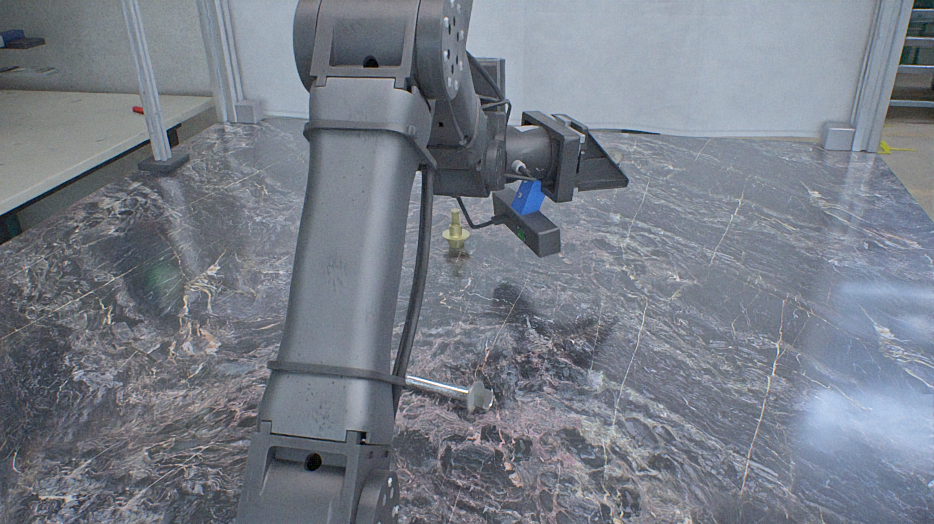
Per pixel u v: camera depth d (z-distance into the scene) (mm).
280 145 1273
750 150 1187
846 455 558
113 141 1369
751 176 1084
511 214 805
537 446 578
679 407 615
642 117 1282
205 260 884
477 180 637
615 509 517
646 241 898
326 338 367
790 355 677
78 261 891
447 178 651
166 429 607
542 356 687
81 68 1927
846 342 694
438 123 566
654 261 851
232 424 611
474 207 1006
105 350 715
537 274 830
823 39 1163
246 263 874
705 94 1222
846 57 1165
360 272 372
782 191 1029
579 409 617
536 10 1237
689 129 1254
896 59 1094
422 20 391
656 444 576
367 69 392
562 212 983
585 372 663
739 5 1153
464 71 537
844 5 1132
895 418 595
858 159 1138
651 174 1101
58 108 1597
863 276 806
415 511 521
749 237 901
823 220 940
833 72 1182
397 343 713
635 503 522
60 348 720
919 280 795
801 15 1150
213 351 709
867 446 567
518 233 801
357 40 398
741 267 832
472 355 691
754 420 598
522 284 811
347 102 390
